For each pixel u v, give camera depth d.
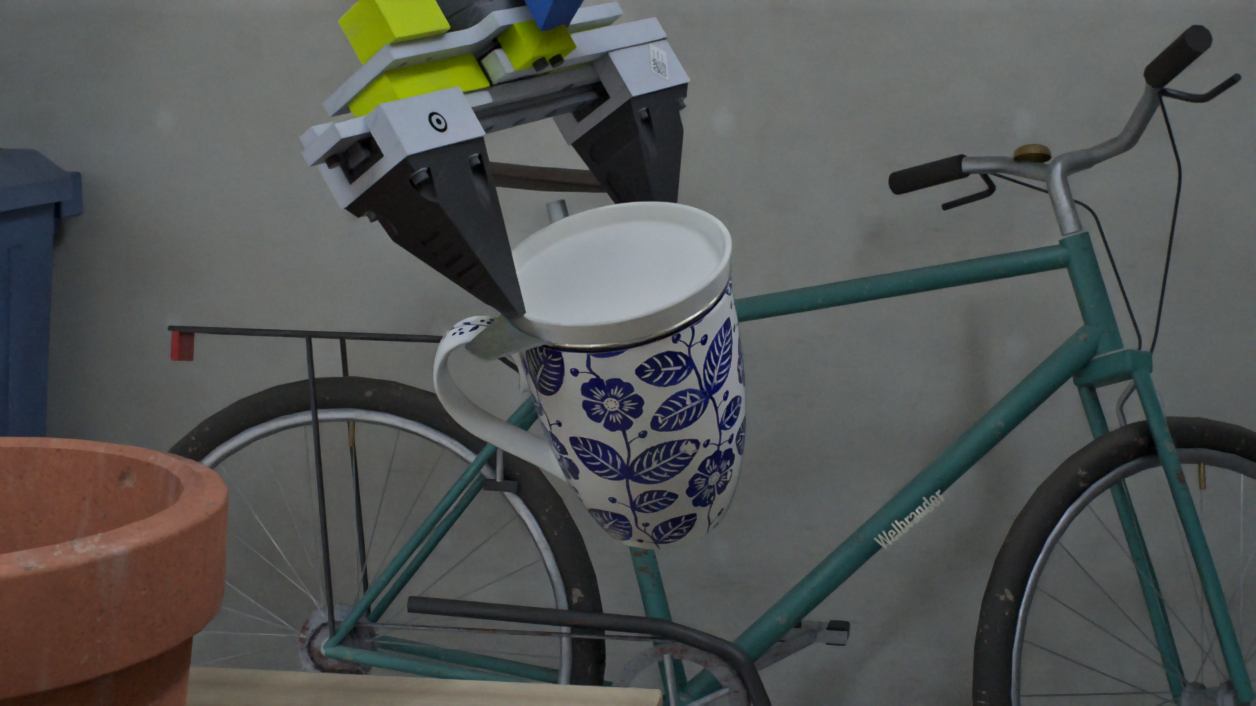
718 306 0.678
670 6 2.519
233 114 2.642
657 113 0.742
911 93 2.487
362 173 0.638
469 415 0.730
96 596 0.539
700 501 0.711
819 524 2.603
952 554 2.579
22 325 2.466
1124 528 2.175
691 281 0.681
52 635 0.531
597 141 0.744
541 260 0.716
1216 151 2.436
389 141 0.626
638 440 0.684
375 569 2.719
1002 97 2.469
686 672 2.669
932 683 2.614
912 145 2.498
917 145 2.497
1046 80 2.456
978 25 2.459
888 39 2.480
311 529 2.725
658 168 0.739
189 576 0.576
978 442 2.156
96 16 2.651
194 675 0.978
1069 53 2.446
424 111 0.638
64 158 2.693
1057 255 2.149
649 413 0.677
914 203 2.510
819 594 2.185
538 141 2.578
